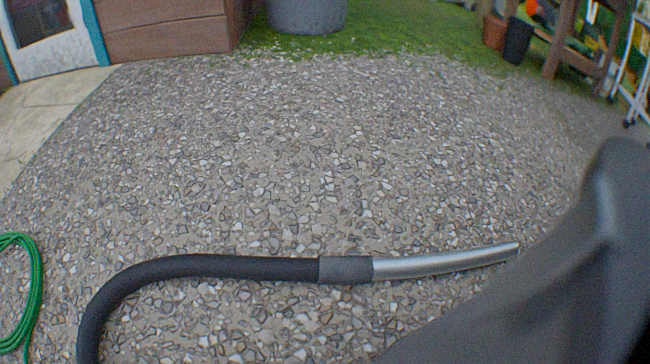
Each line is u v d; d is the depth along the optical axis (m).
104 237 0.365
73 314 0.251
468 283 0.273
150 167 0.494
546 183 0.377
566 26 0.612
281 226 0.387
